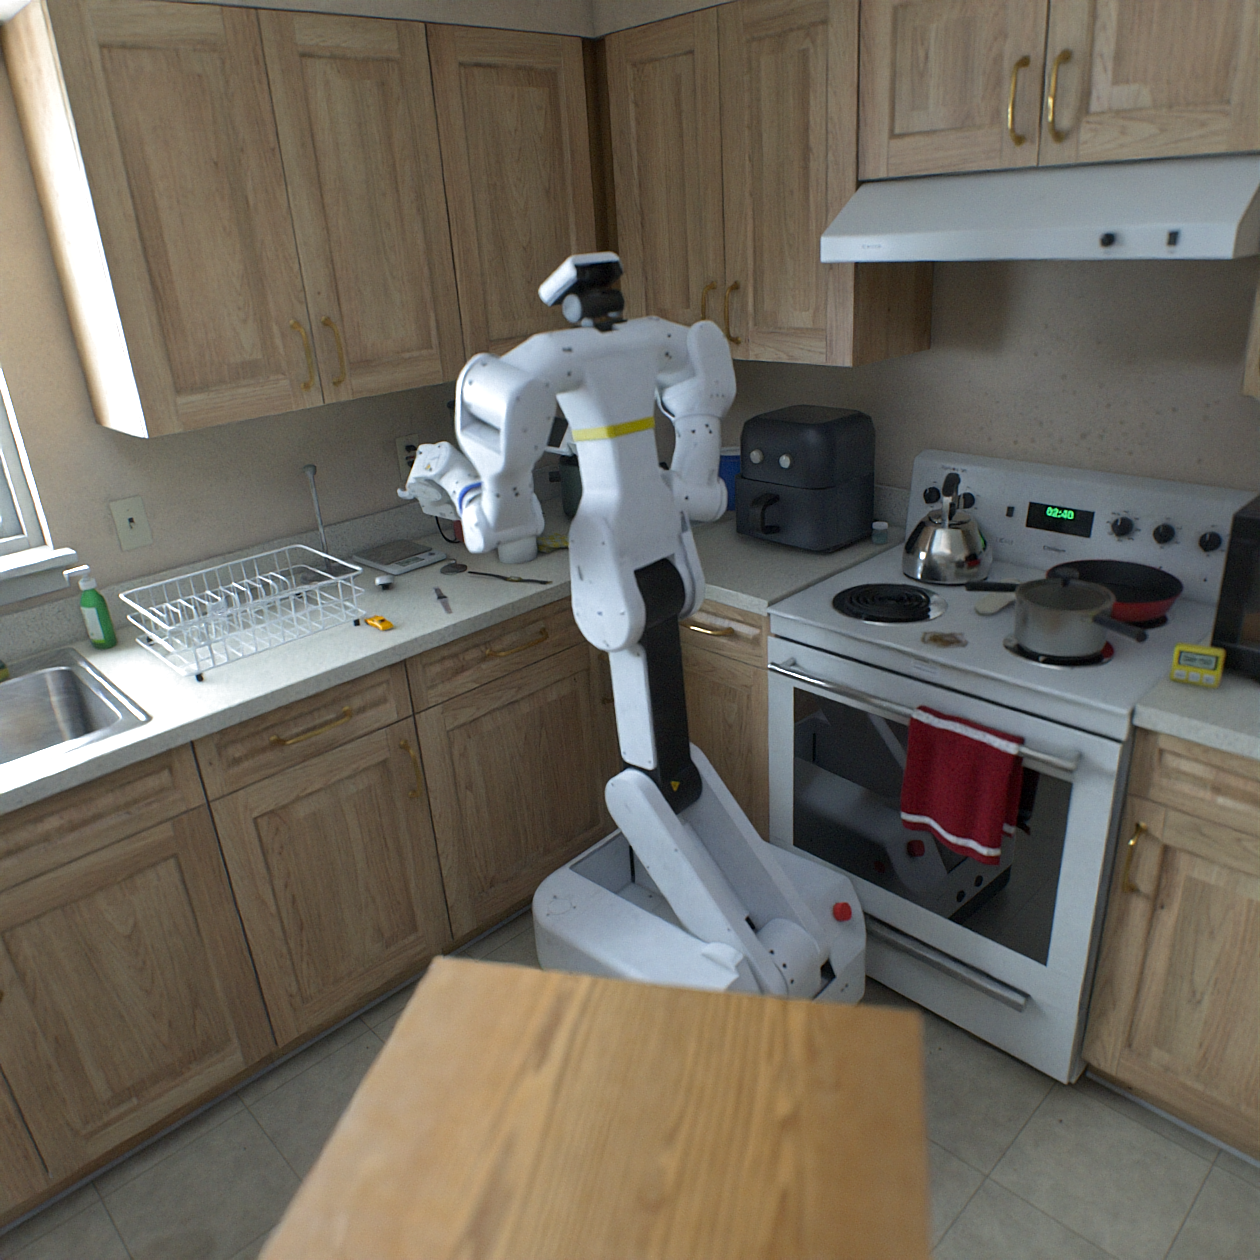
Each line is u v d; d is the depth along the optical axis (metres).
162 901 1.802
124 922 1.759
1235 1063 1.668
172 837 1.786
